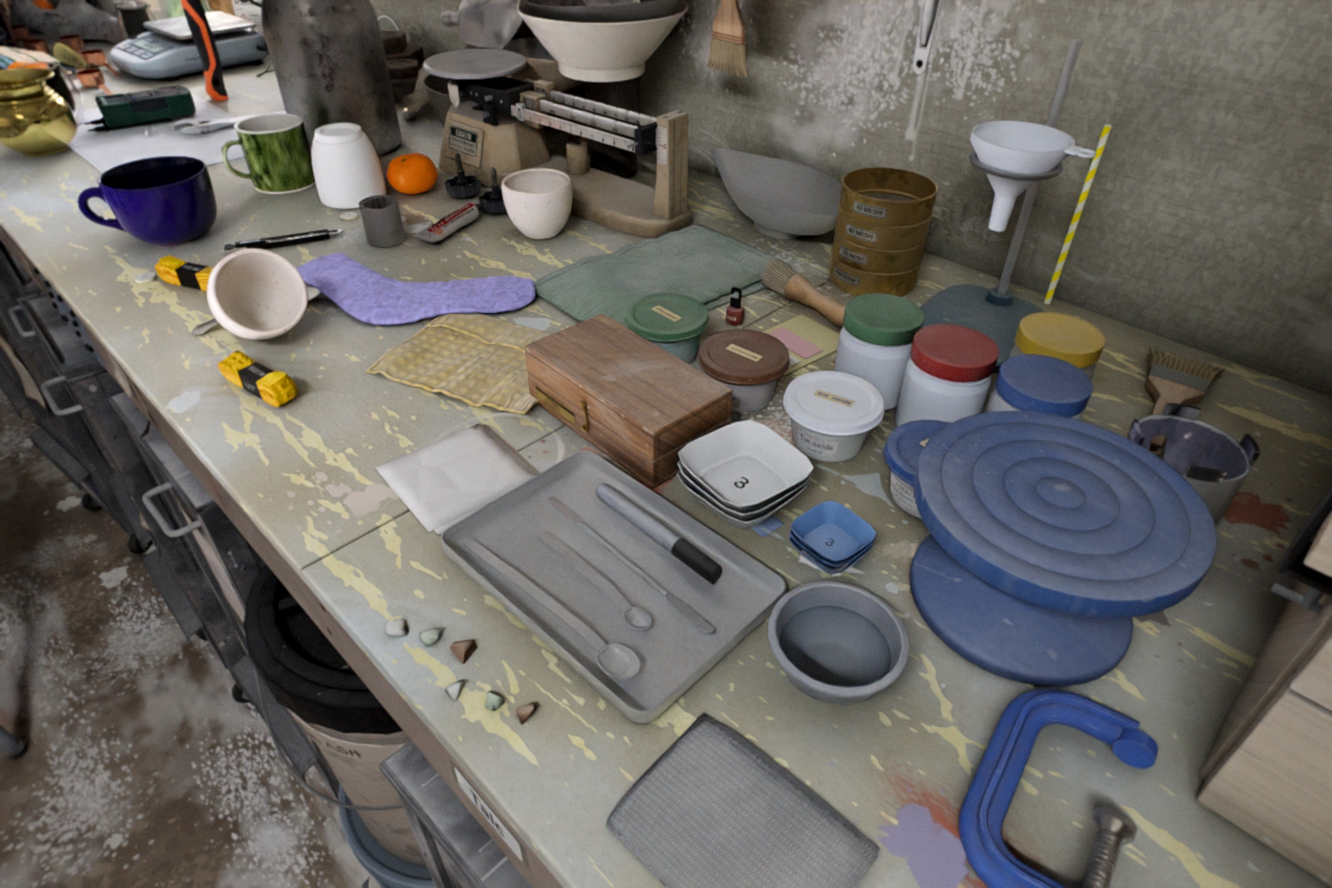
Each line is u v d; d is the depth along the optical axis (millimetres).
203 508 865
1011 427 568
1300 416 758
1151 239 839
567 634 549
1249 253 782
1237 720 455
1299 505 661
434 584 584
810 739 490
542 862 448
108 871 1301
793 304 917
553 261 997
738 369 727
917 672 529
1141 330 880
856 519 608
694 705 508
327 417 740
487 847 583
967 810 440
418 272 969
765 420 743
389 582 585
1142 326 884
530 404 747
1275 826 429
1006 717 485
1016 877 406
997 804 441
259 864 1312
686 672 526
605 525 632
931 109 945
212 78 1480
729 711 505
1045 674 517
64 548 1858
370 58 1196
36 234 1041
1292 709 394
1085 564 466
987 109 899
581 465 686
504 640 546
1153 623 563
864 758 481
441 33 1579
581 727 495
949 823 450
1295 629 453
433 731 504
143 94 1382
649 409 652
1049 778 472
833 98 1030
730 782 464
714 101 1170
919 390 691
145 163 1029
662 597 575
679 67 1188
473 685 518
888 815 454
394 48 1561
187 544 1278
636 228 1053
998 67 871
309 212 1106
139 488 1181
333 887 1286
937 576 577
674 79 1205
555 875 439
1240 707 475
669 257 981
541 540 618
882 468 692
